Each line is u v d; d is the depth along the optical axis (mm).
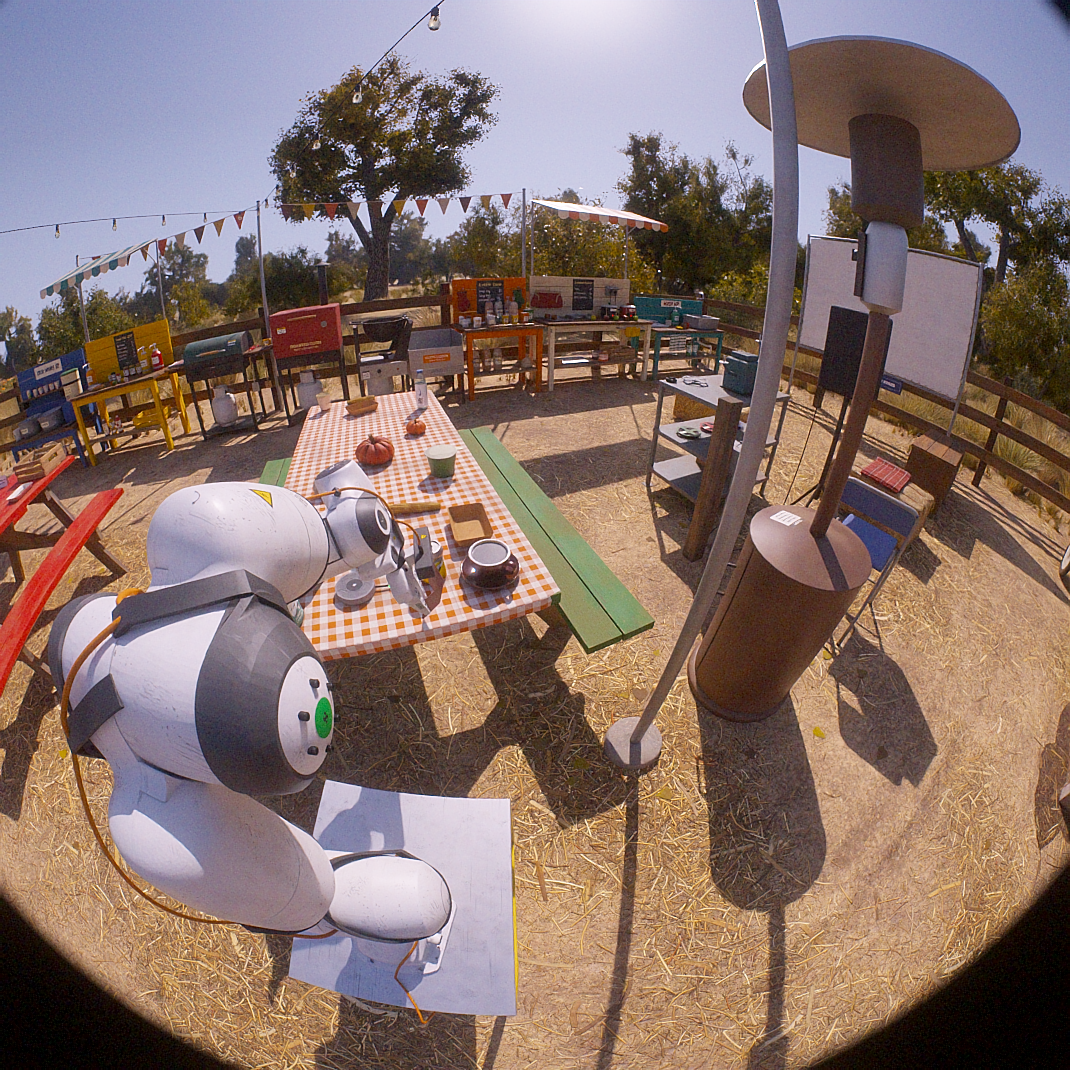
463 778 1004
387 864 218
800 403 4728
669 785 939
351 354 5941
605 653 1515
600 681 1385
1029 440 1688
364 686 1322
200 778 102
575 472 2999
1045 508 1718
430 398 2241
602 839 787
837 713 1022
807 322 4303
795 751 936
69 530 1252
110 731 88
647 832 789
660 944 407
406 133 17161
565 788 972
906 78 292
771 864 564
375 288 19510
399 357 3940
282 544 244
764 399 557
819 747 915
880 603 1494
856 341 1512
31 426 2262
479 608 851
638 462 3143
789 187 413
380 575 574
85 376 2846
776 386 545
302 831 179
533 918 541
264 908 80
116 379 3035
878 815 546
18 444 2125
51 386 2528
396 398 2251
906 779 611
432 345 4607
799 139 825
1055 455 1355
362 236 18719
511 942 265
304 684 151
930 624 1242
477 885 370
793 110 354
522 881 663
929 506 1801
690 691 1293
